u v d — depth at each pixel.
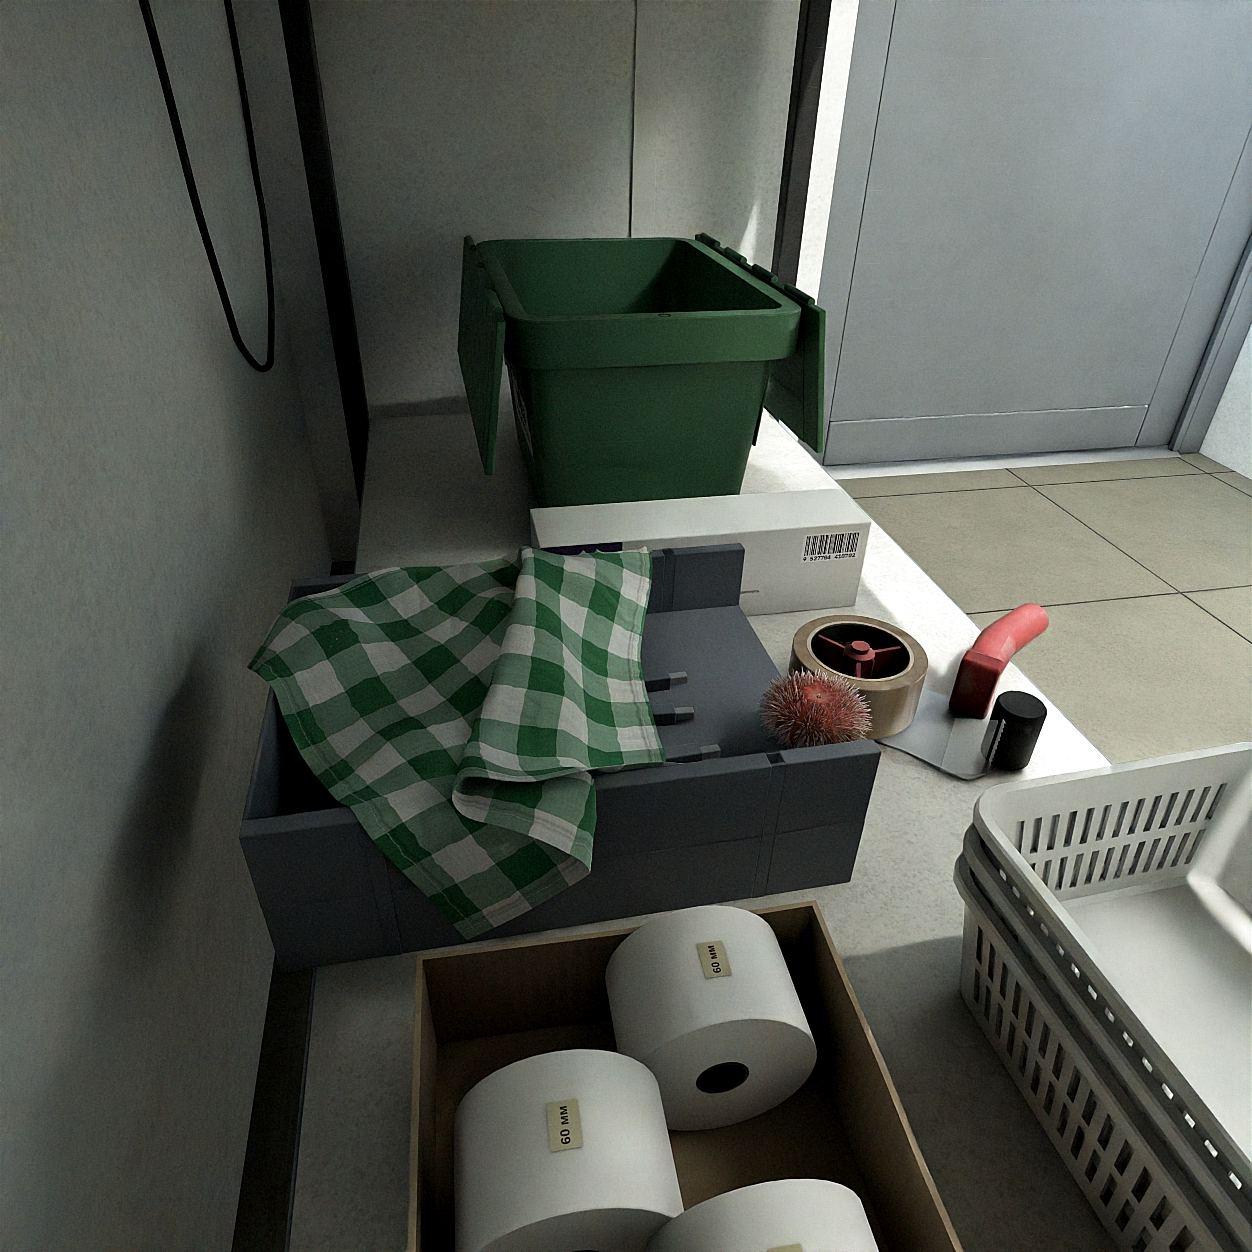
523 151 1.104
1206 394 1.760
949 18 1.309
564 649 0.575
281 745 0.532
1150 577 1.384
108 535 0.491
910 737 0.670
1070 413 1.737
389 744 0.499
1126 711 1.095
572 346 0.766
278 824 0.435
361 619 0.593
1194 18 1.381
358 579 0.634
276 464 0.992
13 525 0.386
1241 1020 0.428
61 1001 0.388
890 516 1.545
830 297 1.505
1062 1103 0.401
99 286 0.513
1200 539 1.501
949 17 1.308
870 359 1.585
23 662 0.383
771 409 0.977
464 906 0.470
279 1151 0.635
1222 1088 0.400
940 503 1.595
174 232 0.676
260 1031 0.703
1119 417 1.767
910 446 1.702
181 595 0.609
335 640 0.561
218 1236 0.561
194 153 0.760
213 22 0.884
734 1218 0.309
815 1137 0.417
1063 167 1.467
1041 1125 0.427
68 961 0.398
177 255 0.679
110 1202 0.417
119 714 0.482
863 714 0.552
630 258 1.092
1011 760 0.633
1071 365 1.679
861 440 1.672
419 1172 0.342
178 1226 0.497
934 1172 0.410
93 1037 0.415
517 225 1.149
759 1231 0.304
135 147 0.602
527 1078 0.348
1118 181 1.500
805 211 1.159
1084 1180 0.398
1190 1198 0.320
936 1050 0.461
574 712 0.544
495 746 0.504
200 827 0.602
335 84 1.025
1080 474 1.726
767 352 0.810
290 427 1.105
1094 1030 0.357
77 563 0.447
